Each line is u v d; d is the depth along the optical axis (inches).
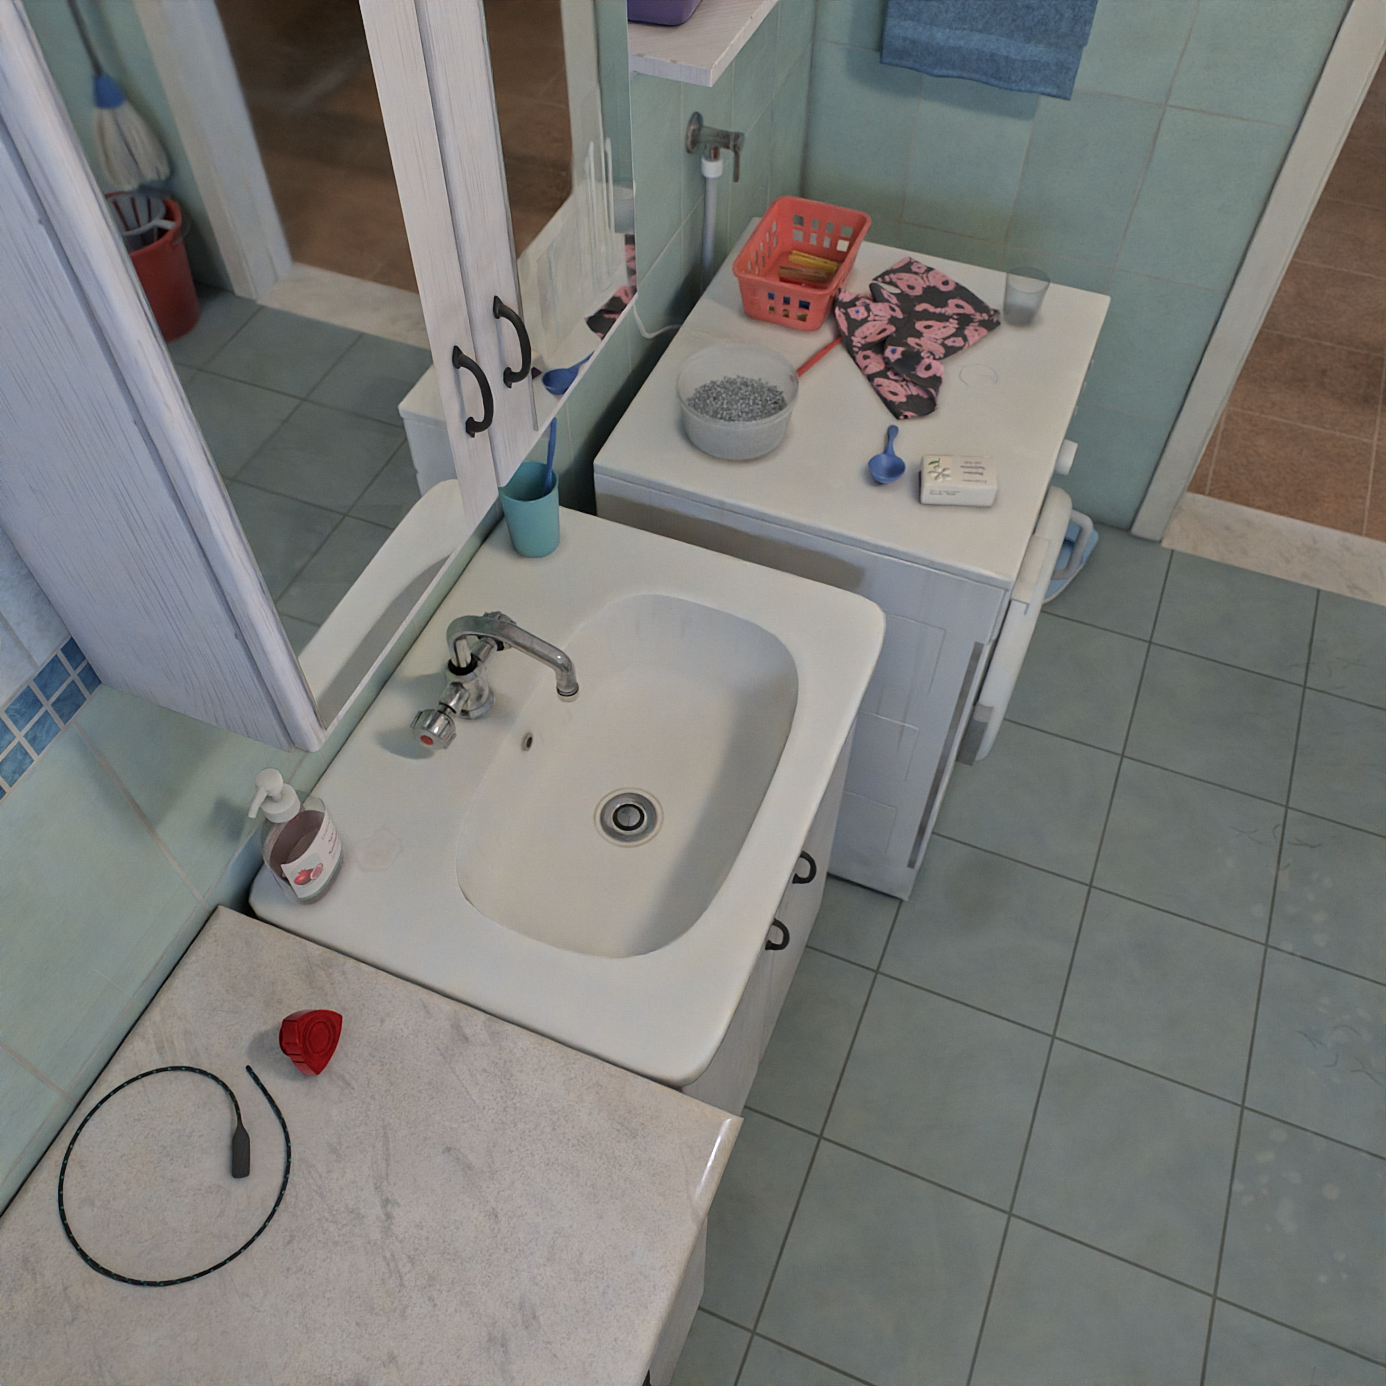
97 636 34.29
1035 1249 71.39
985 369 66.11
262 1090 42.00
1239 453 110.36
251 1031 43.38
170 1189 40.25
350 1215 39.70
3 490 29.82
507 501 55.16
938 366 65.24
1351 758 91.06
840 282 68.17
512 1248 39.05
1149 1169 73.95
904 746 70.40
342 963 44.92
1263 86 75.02
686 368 66.47
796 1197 73.26
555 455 64.04
